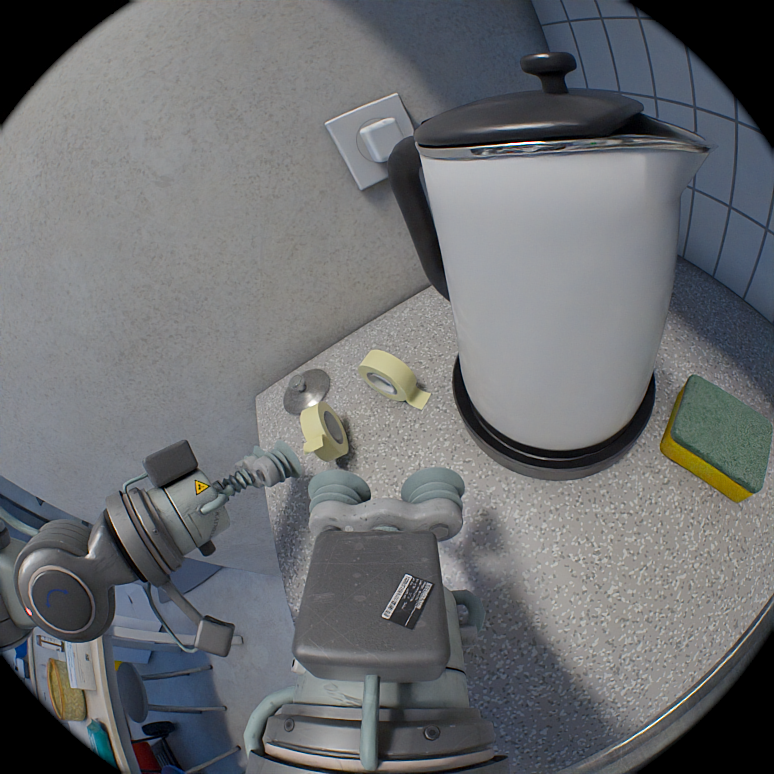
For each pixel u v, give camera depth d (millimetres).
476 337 157
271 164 232
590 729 77
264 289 320
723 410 127
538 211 81
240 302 319
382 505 124
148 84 123
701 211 170
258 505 609
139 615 1058
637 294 90
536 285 103
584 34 122
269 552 808
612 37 99
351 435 302
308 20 132
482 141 73
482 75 210
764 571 65
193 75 138
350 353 376
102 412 324
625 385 128
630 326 101
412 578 58
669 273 84
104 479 399
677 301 217
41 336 218
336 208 287
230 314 324
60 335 233
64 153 121
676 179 52
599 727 75
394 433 283
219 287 297
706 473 129
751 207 101
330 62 174
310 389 356
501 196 85
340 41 158
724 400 129
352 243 321
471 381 201
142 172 182
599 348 112
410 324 362
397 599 54
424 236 229
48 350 233
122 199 189
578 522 173
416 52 181
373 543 68
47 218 151
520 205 83
